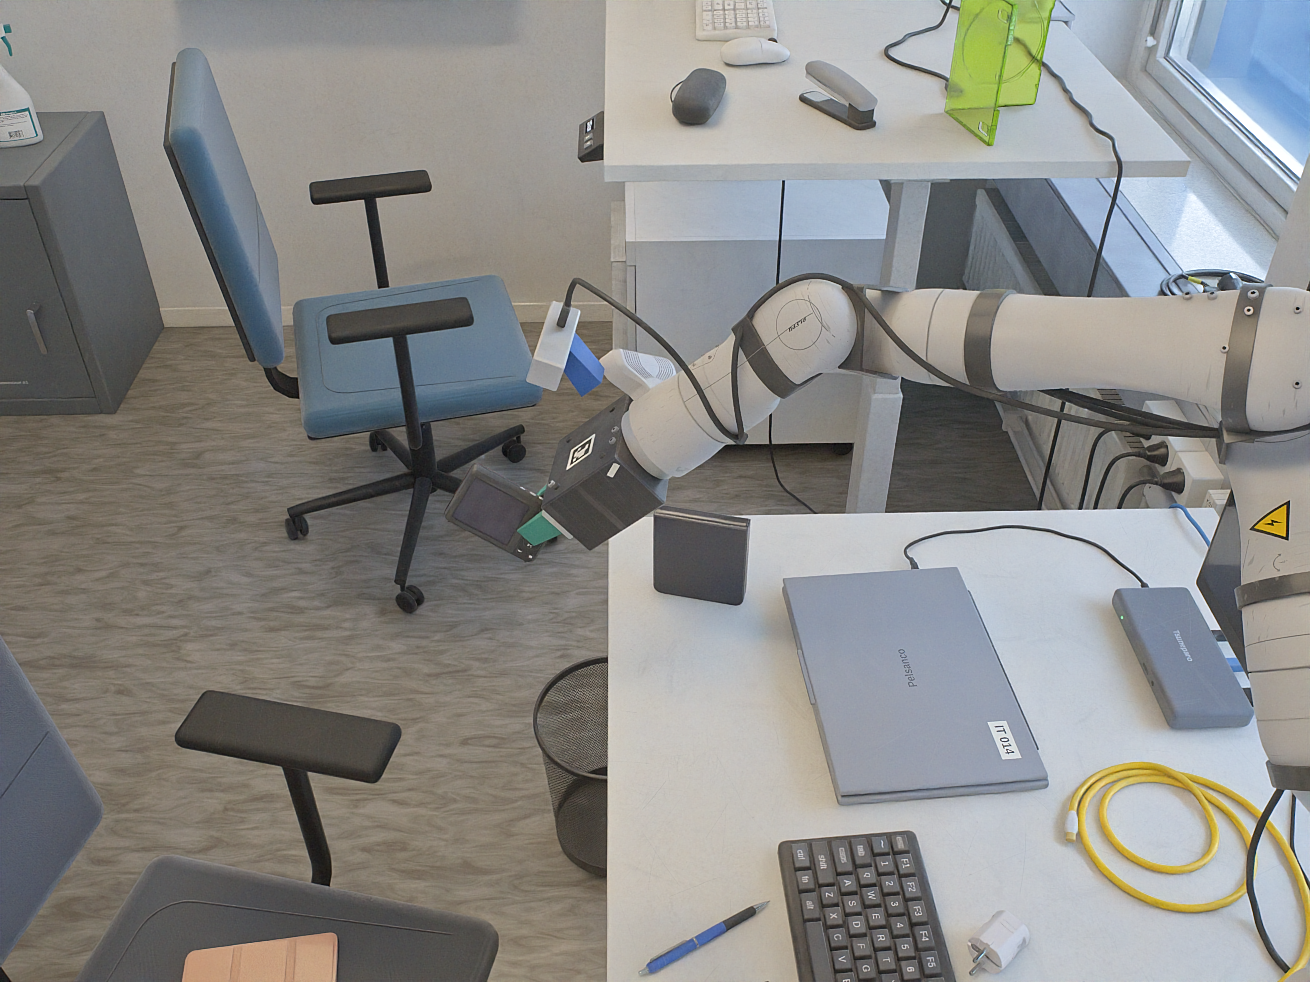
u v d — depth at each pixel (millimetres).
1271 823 1190
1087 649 1387
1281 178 2183
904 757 1234
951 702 1292
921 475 2858
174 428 3004
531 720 2267
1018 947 1078
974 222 2968
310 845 1486
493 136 3078
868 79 1873
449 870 2012
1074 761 1260
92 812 1376
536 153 3109
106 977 1358
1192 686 1302
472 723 2261
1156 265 2096
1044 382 830
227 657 2392
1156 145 1674
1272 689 745
